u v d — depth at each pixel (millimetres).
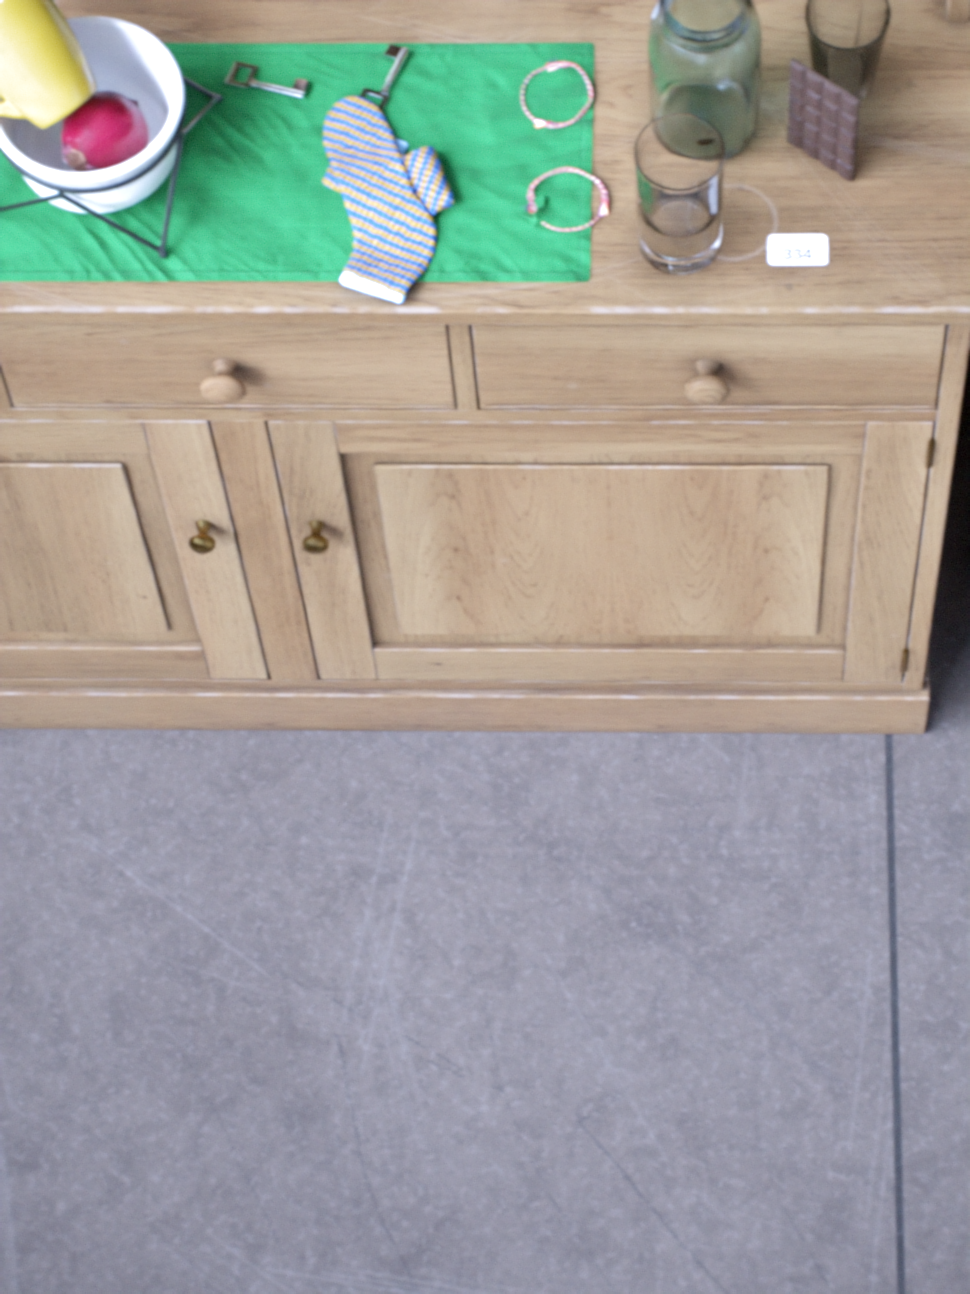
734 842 3890
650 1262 3698
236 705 3911
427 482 3479
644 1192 3729
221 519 3551
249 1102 3788
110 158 3141
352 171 3196
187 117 3250
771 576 3636
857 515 3527
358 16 3290
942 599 4004
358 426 3380
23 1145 3778
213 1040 3818
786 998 3813
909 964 3823
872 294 3144
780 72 3246
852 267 3157
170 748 3964
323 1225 3728
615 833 3900
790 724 3919
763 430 3368
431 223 3182
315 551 3540
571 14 3281
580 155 3216
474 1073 3791
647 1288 3686
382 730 3959
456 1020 3817
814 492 3478
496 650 3795
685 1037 3799
